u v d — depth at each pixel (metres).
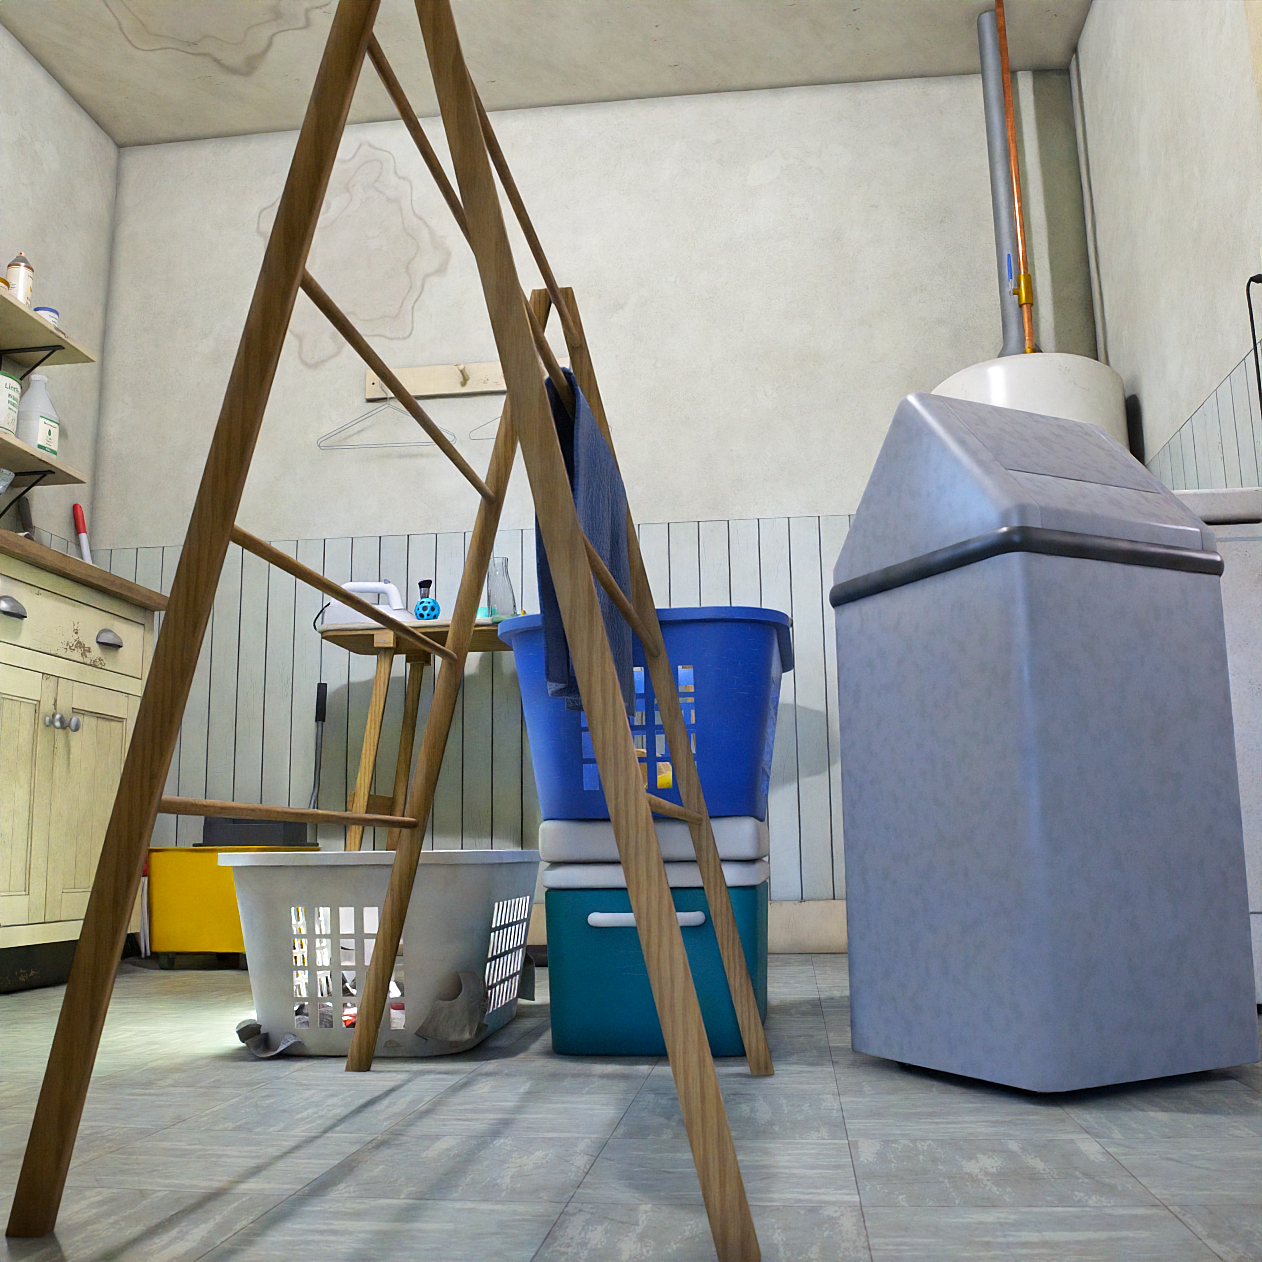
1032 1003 1.320
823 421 3.574
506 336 0.958
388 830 3.404
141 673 3.000
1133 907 1.382
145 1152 1.150
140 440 3.819
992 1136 1.174
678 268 3.705
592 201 3.775
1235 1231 0.857
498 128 3.855
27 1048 1.782
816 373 3.601
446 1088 1.471
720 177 3.740
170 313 3.881
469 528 3.644
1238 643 1.999
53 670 2.626
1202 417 2.665
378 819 1.478
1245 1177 0.996
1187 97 2.649
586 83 3.732
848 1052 1.689
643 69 3.668
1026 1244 0.847
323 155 1.004
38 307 3.335
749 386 3.618
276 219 0.999
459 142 0.991
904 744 1.545
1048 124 3.648
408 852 1.631
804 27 3.482
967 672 1.447
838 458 3.551
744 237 3.698
